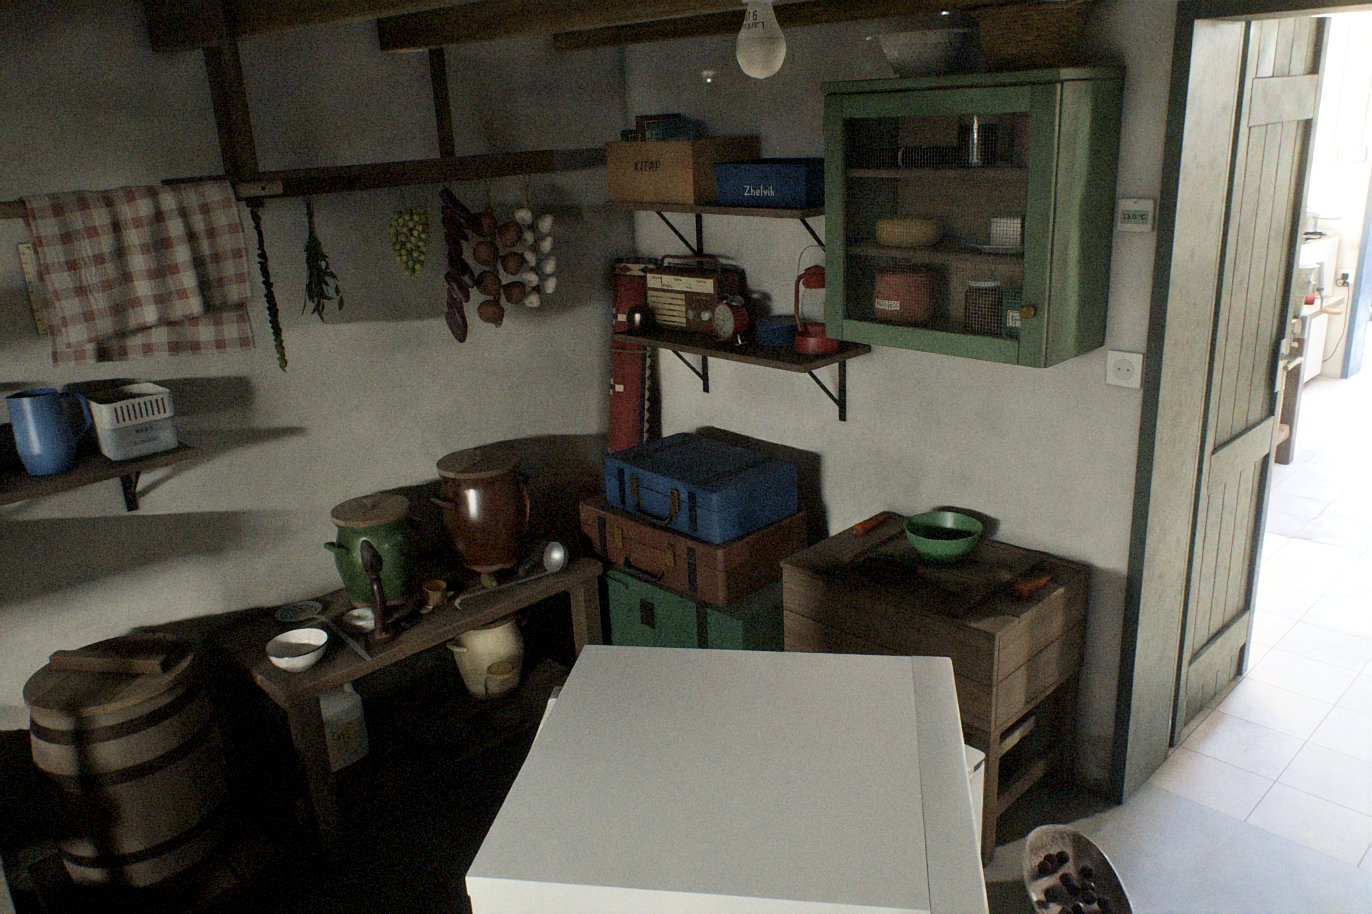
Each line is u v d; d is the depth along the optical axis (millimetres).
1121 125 2380
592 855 1379
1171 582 2746
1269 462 3145
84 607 2593
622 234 3562
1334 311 4511
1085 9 2268
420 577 3106
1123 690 2711
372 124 2876
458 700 3196
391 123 2914
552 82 3255
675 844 1392
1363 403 6064
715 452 3184
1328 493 4797
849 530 2986
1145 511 2551
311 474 2941
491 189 3174
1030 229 2272
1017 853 2639
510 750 3164
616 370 3557
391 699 3220
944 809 1437
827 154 2594
